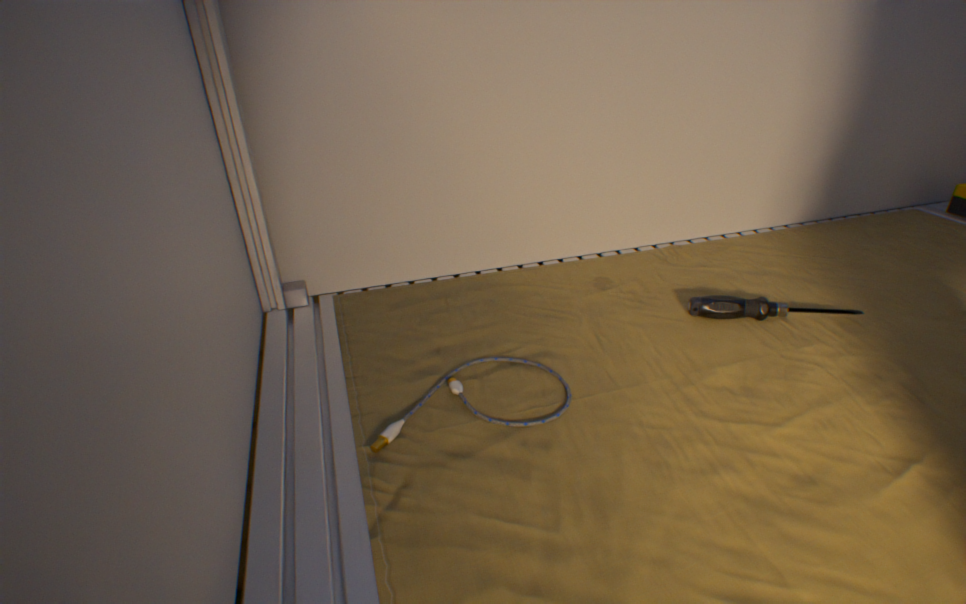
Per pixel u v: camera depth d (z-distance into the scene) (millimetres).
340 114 674
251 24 603
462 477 472
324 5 616
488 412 547
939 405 548
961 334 663
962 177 1082
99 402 231
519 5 679
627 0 718
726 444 504
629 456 492
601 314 716
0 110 195
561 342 658
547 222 836
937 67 932
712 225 940
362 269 778
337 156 696
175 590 277
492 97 722
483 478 471
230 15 593
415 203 757
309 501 452
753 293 762
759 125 874
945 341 650
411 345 656
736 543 412
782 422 529
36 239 204
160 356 314
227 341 491
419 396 571
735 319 701
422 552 408
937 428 519
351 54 647
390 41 653
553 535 420
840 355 627
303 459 494
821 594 376
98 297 247
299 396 574
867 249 891
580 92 756
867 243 913
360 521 434
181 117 464
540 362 622
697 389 576
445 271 821
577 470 478
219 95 605
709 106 830
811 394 566
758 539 415
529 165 783
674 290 773
